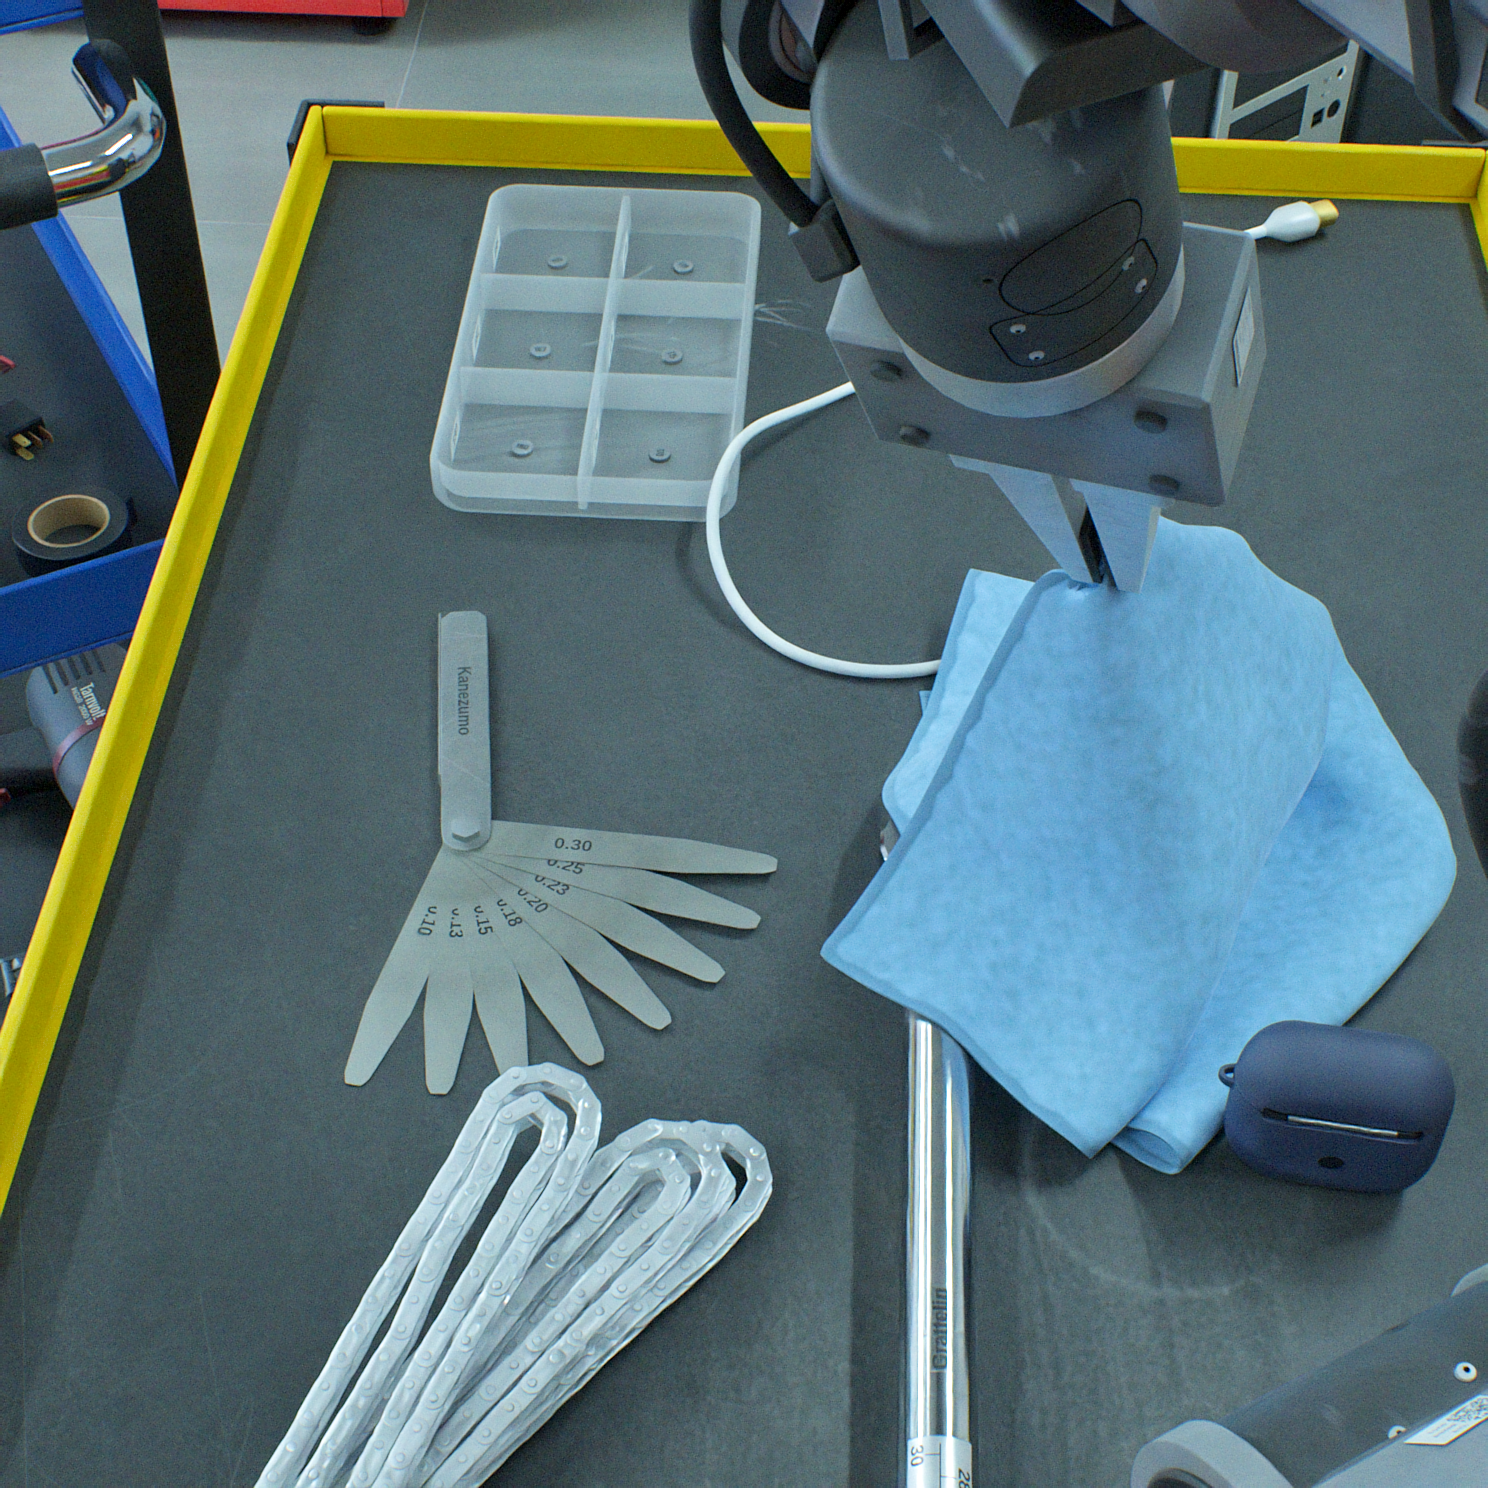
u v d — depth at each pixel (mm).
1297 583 794
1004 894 647
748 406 857
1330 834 706
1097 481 496
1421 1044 604
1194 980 633
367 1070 655
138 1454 577
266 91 2627
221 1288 608
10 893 1570
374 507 817
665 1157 616
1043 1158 637
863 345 464
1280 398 862
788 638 774
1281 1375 594
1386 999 675
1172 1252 618
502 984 674
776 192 432
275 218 902
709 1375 593
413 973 678
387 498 821
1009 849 642
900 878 657
